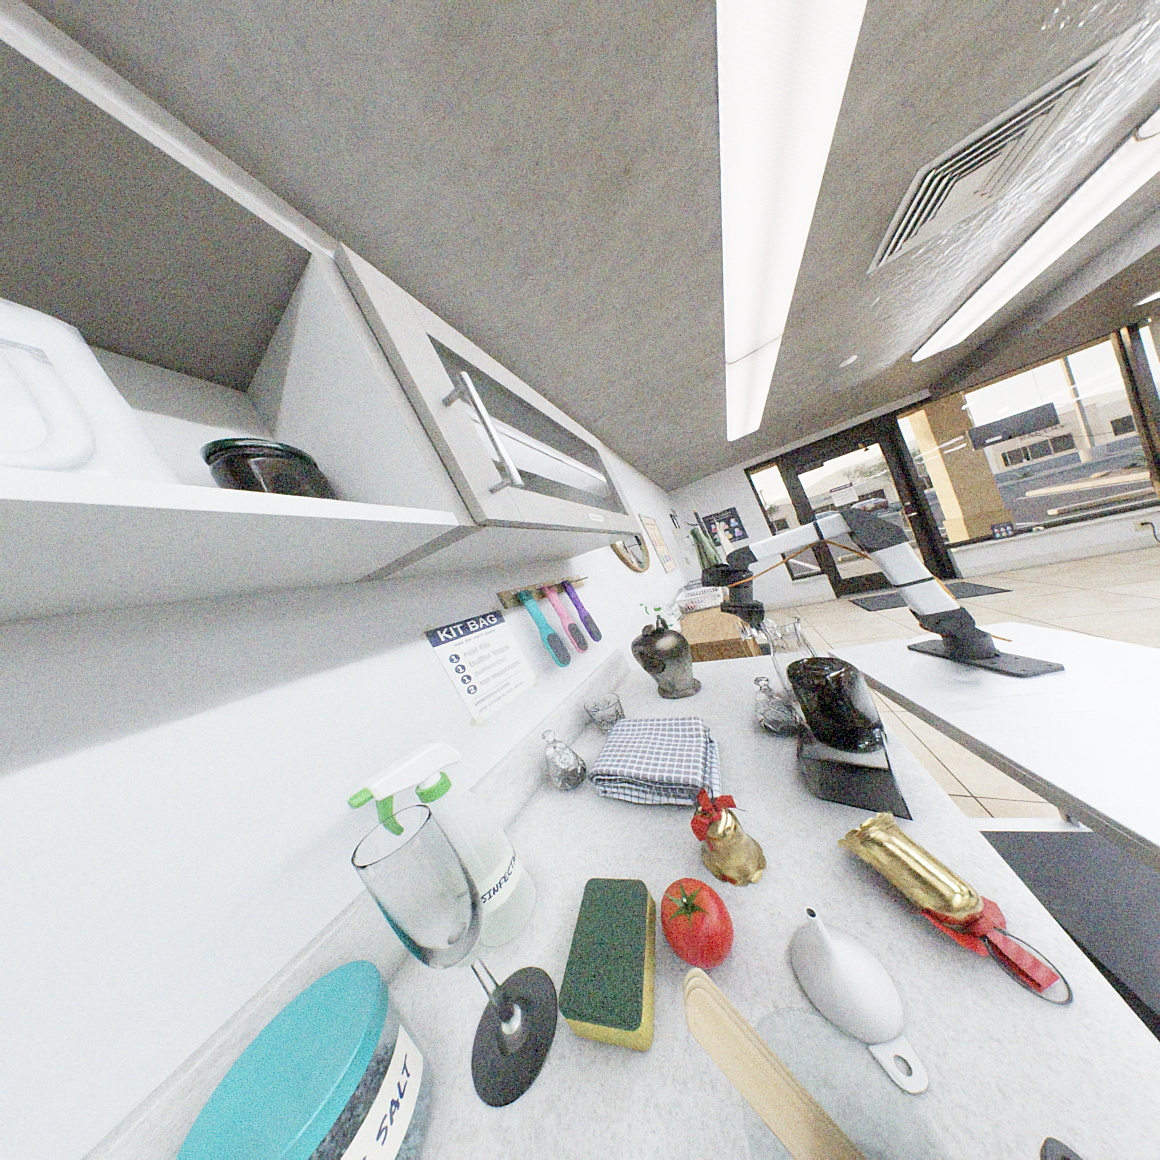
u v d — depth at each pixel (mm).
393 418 278
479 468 311
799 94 565
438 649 463
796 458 3239
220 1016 219
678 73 527
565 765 475
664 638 657
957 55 605
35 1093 168
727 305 1034
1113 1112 142
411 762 286
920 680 559
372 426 293
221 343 308
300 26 399
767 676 661
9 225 203
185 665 264
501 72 476
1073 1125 142
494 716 503
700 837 290
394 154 527
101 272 236
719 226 801
